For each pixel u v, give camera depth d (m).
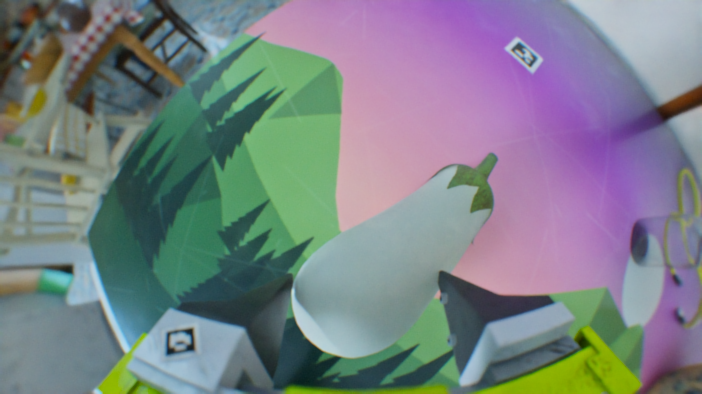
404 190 0.192
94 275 0.207
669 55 0.138
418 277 0.116
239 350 0.059
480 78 0.205
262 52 0.231
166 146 0.222
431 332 0.170
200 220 0.202
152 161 0.221
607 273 0.156
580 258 0.165
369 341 0.106
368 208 0.192
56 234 0.310
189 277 0.193
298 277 0.127
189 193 0.208
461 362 0.077
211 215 0.201
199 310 0.073
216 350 0.054
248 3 1.222
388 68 0.213
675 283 0.129
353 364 0.170
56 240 0.305
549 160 0.185
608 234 0.164
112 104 0.902
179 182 0.211
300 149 0.205
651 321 0.128
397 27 0.223
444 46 0.215
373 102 0.207
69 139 0.281
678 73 0.138
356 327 0.104
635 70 0.215
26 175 0.264
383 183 0.194
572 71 0.201
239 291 0.187
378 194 0.193
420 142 0.198
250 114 0.216
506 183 0.186
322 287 0.112
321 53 0.222
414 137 0.199
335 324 0.105
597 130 0.185
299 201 0.197
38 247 0.540
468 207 0.136
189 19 1.291
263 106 0.216
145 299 0.192
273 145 0.207
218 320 0.070
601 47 0.206
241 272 0.190
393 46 0.218
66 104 0.293
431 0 0.231
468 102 0.201
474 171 0.145
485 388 0.051
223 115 0.219
